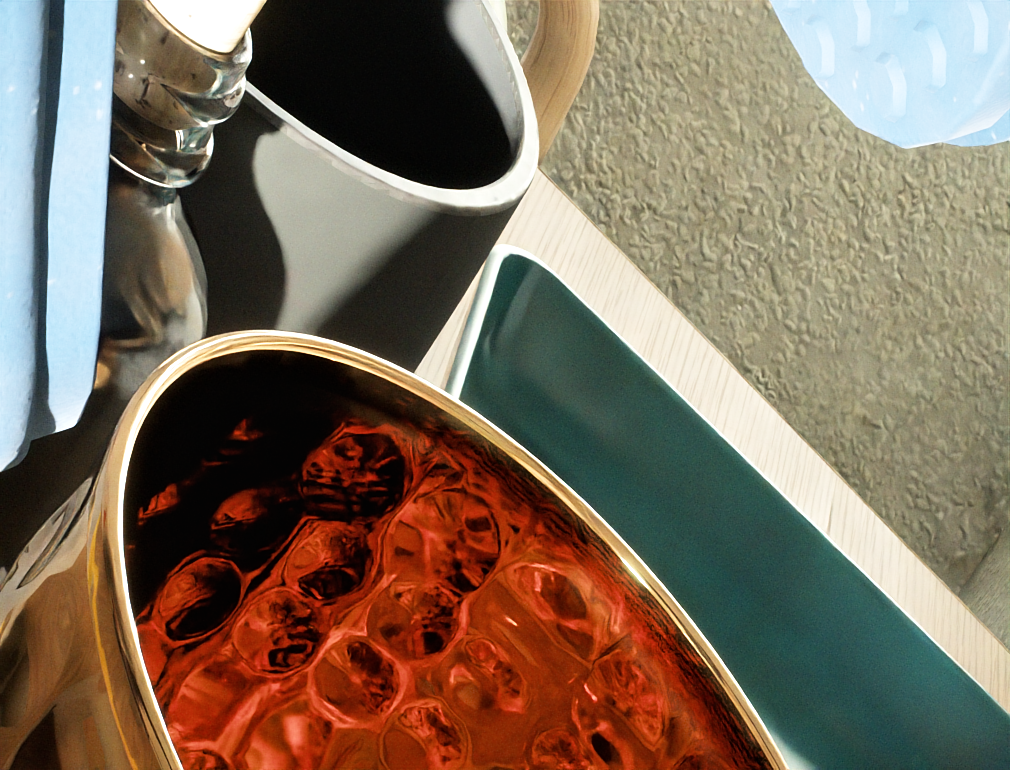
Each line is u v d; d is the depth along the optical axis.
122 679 0.191
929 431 1.144
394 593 0.262
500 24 0.367
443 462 0.252
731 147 1.126
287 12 0.383
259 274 0.312
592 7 0.942
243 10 0.270
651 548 0.487
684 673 0.254
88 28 0.101
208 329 0.315
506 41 0.365
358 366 0.243
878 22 0.143
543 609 0.259
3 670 0.206
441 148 0.369
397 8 0.376
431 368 0.480
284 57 0.385
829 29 0.148
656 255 1.147
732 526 0.490
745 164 1.127
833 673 0.495
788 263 1.135
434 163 0.369
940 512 1.153
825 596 0.493
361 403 0.245
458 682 0.266
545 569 0.257
